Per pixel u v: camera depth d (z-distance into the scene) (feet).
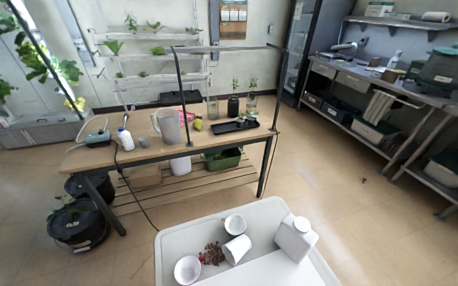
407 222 5.348
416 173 5.838
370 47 8.136
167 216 5.282
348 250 4.688
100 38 7.549
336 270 4.326
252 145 8.025
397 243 4.863
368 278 4.217
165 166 5.765
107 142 3.564
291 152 7.722
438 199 6.027
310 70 9.645
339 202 5.826
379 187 6.358
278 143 8.194
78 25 7.517
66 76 6.795
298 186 6.290
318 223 5.245
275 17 9.781
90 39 7.906
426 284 4.157
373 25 7.861
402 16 6.418
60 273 4.124
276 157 7.444
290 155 7.567
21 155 7.110
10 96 8.192
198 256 2.270
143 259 4.393
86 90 8.996
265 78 11.795
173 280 2.068
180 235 2.466
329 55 8.876
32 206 5.410
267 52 10.798
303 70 9.548
